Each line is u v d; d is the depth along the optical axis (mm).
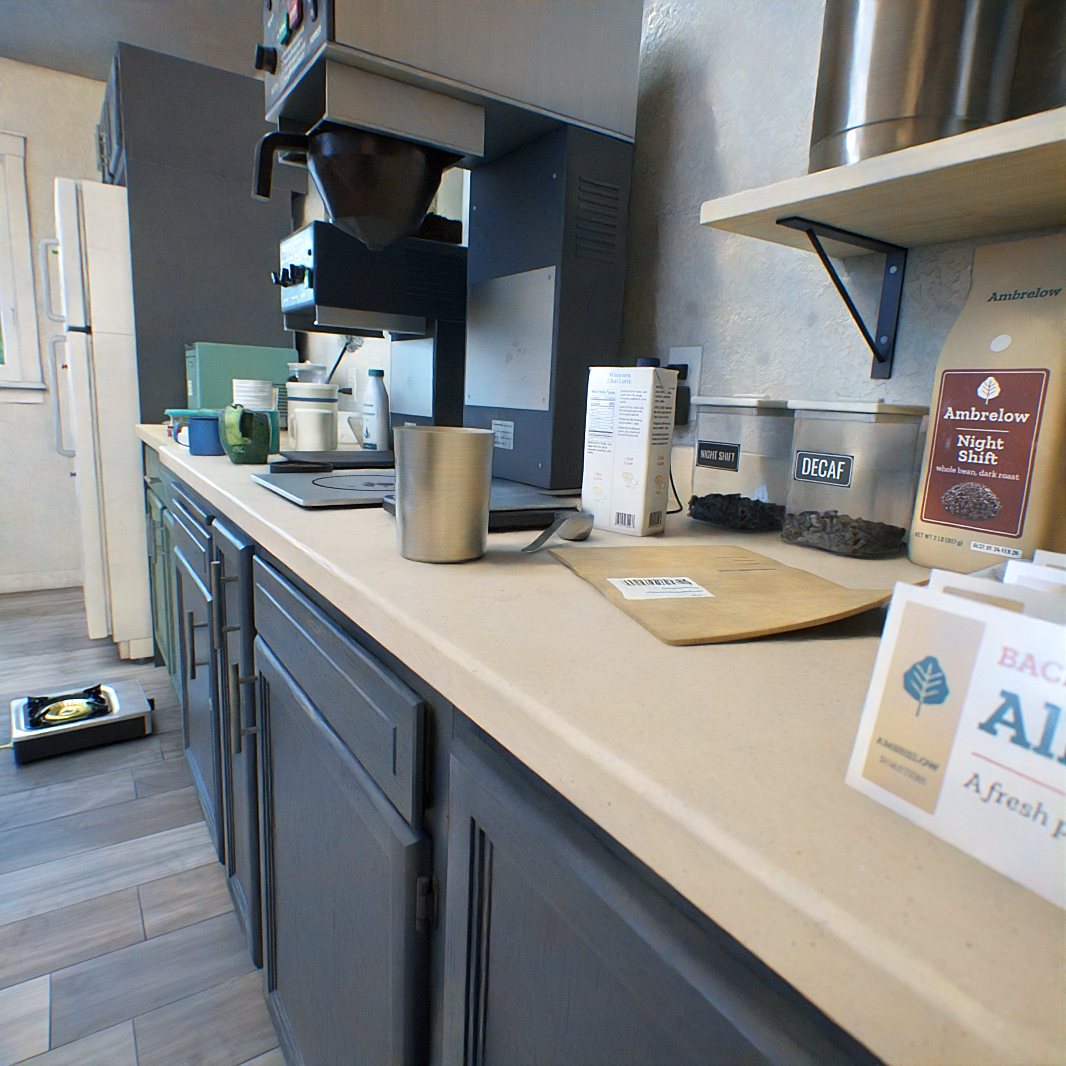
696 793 283
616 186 1050
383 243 1006
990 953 206
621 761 306
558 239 1022
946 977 196
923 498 720
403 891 564
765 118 968
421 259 1360
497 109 954
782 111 945
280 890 988
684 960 301
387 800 604
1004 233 732
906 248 816
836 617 485
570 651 436
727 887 253
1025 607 286
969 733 256
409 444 625
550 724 344
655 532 838
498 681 388
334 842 751
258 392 1658
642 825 290
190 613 1294
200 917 1427
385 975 642
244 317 2605
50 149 3268
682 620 493
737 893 249
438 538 636
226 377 2360
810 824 266
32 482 3460
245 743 1083
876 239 783
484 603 528
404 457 632
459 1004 489
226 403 2375
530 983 424
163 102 2349
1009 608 290
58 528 3554
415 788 543
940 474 702
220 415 1346
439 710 533
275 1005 1039
